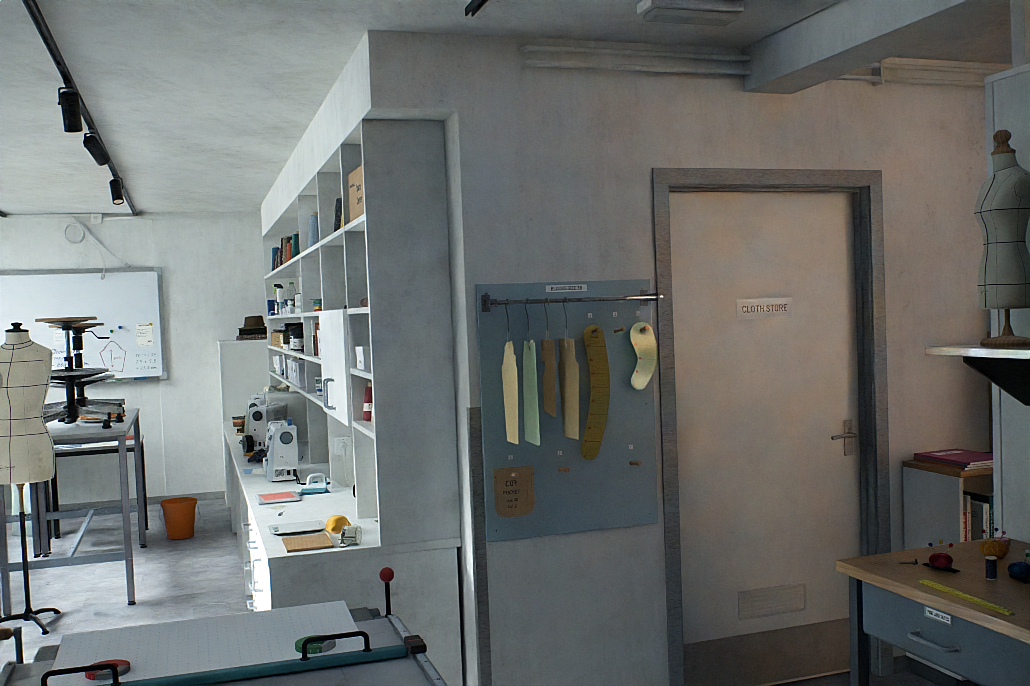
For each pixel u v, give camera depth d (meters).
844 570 2.624
